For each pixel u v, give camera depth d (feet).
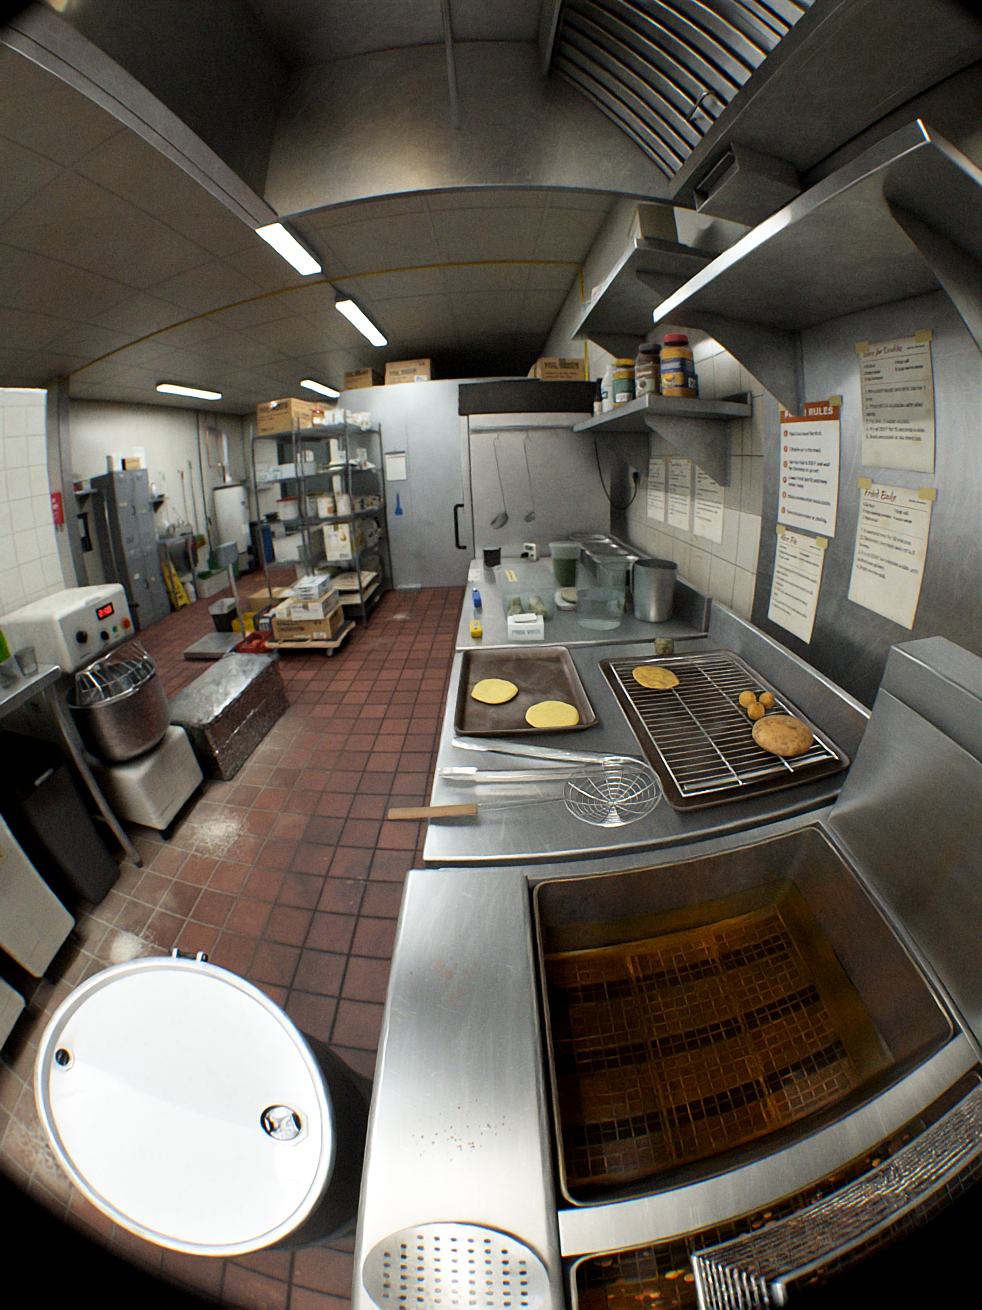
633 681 2.819
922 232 0.621
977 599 1.160
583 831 1.621
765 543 3.074
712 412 3.044
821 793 1.568
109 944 2.517
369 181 2.156
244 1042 0.955
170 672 9.467
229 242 4.832
